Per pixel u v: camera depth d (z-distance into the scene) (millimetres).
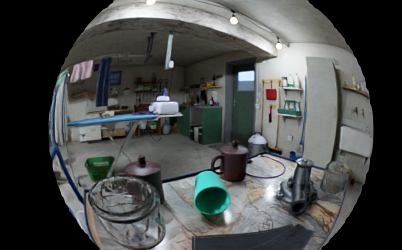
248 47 2307
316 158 1801
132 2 892
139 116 1399
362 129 1227
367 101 947
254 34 2101
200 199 357
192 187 431
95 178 1566
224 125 4037
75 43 643
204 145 3811
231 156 457
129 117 1331
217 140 4114
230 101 3980
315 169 515
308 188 324
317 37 1505
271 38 2278
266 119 3024
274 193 387
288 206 315
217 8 1454
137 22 1197
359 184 1050
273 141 2930
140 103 4523
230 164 462
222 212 320
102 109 3880
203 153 3227
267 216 291
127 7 896
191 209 328
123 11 895
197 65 4782
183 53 3684
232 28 1818
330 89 1504
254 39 2113
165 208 321
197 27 1611
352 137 1189
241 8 1391
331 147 1583
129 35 1987
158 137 4446
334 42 1244
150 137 4404
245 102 3686
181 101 5565
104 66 1737
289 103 2560
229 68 3792
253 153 2785
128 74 4214
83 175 1606
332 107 1526
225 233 249
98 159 1849
